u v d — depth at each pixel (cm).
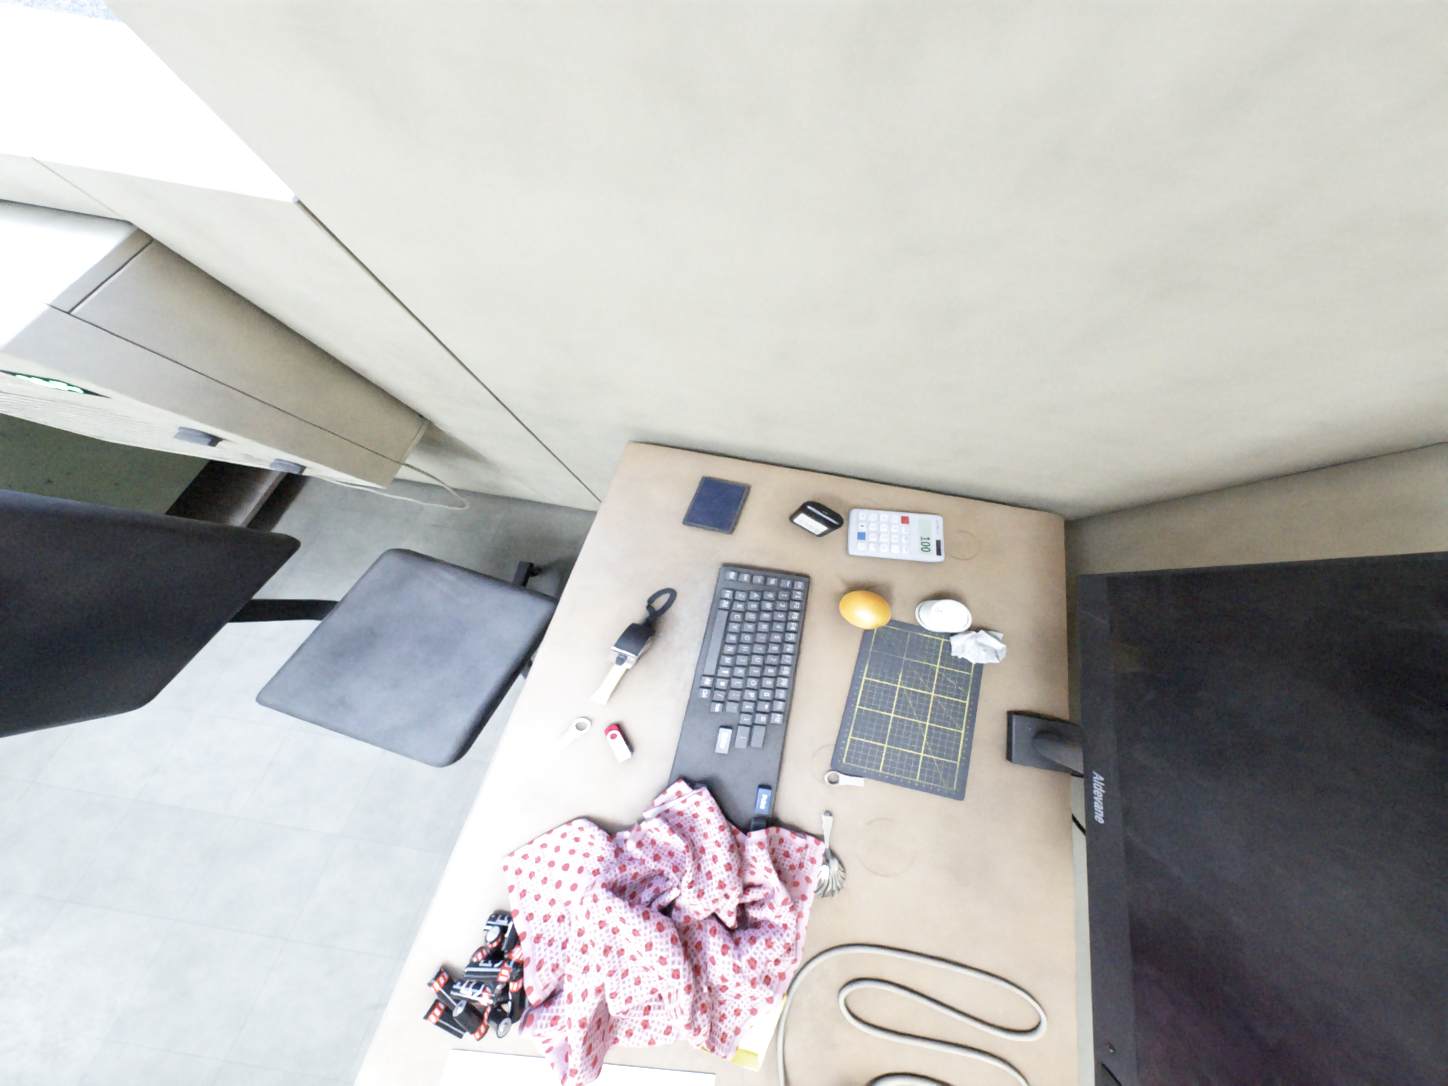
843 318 29.2
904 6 14.2
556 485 100.1
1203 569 27.6
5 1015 83.6
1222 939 21.8
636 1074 35.0
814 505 46.0
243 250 33.0
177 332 36.7
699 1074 35.3
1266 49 13.8
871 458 52.5
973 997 38.2
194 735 102.3
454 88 19.1
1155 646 29.0
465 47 17.5
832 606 50.3
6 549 37.2
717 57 16.4
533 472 90.9
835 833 42.1
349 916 92.0
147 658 51.6
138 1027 84.1
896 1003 37.7
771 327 31.4
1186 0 13.1
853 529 52.8
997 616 51.1
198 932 89.6
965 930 39.9
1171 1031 22.6
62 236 31.9
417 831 98.1
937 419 40.5
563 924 36.3
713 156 20.1
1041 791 44.5
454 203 25.3
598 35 16.4
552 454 75.1
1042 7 13.7
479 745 105.1
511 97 19.0
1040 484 51.5
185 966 87.7
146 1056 82.7
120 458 83.1
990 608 51.4
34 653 42.2
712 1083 35.1
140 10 18.1
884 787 43.8
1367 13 12.8
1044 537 55.3
